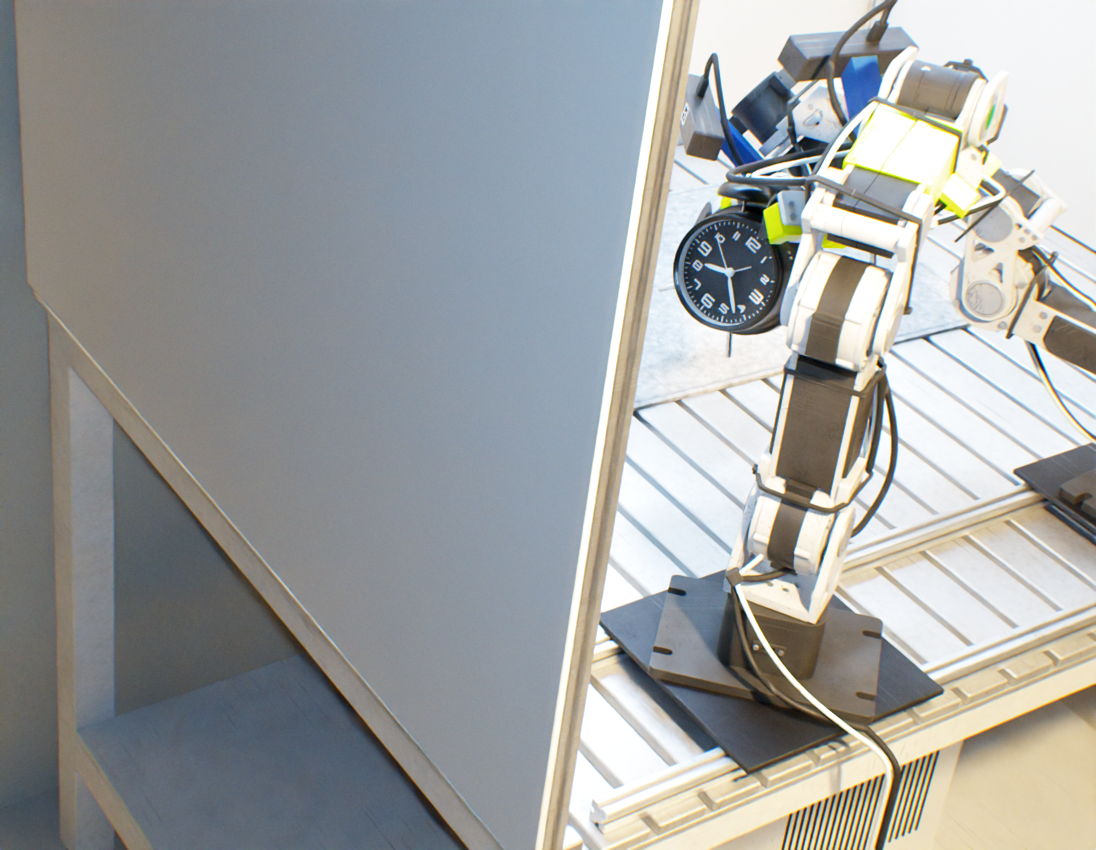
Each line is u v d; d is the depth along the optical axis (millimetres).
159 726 2387
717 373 2070
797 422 1549
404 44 1341
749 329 1821
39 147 1958
